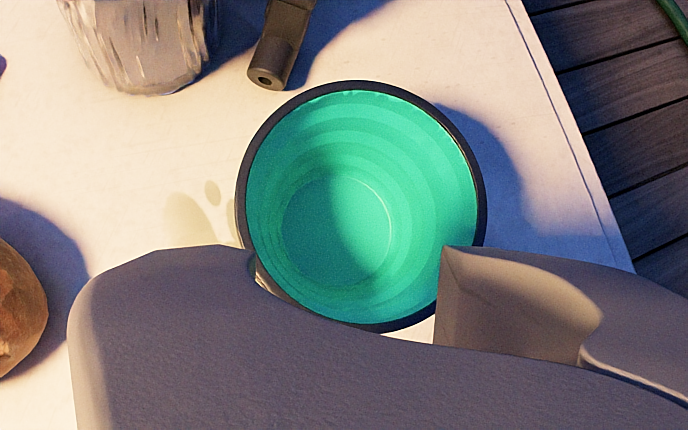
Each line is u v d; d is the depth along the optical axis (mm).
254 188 260
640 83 1343
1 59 307
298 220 320
